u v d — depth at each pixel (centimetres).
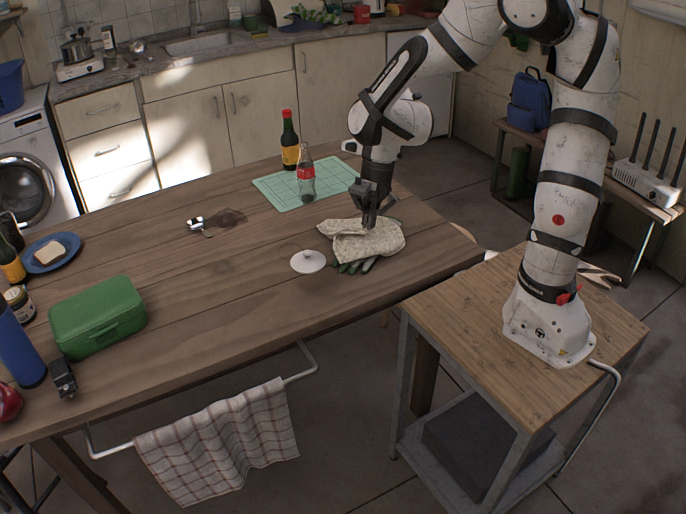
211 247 119.8
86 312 91.1
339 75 267.9
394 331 194.5
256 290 106.7
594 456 142.6
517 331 95.4
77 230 128.7
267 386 94.1
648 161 190.7
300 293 105.5
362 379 175.9
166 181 251.4
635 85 197.7
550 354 90.0
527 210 262.1
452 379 174.8
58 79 205.2
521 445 81.9
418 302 104.7
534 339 92.9
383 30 262.4
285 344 97.4
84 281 110.4
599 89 62.7
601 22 57.8
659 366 169.9
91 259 117.5
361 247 111.4
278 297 104.7
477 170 301.3
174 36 262.8
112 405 82.9
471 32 71.6
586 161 68.6
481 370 89.2
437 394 169.0
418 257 114.3
